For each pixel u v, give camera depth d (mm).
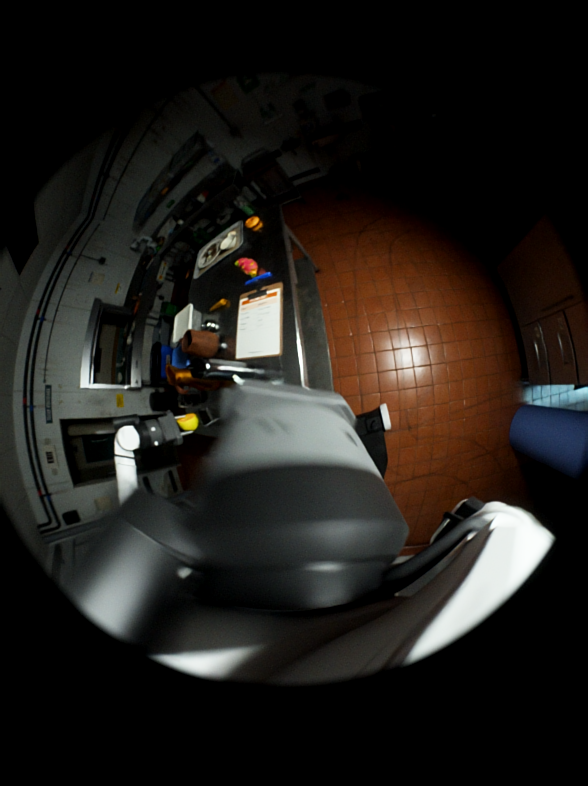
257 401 128
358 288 1379
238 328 772
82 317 1184
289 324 661
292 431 62
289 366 655
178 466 2519
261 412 82
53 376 811
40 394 621
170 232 1763
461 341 927
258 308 726
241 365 654
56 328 816
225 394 155
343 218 1405
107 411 1571
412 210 981
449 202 691
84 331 1246
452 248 844
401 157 602
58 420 814
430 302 1063
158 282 1988
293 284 681
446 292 966
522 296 361
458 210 662
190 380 677
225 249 893
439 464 964
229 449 60
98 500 995
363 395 1354
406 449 1142
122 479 264
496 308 678
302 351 656
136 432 344
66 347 991
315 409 84
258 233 777
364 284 1350
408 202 980
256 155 911
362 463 52
